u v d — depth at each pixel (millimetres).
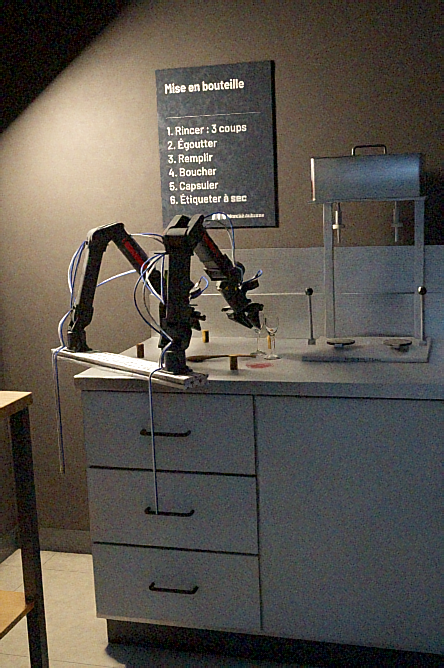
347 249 2975
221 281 2689
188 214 3110
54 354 2868
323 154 2949
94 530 2672
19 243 3320
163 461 2566
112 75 3102
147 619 2699
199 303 3135
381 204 2925
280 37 2919
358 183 2640
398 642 2464
